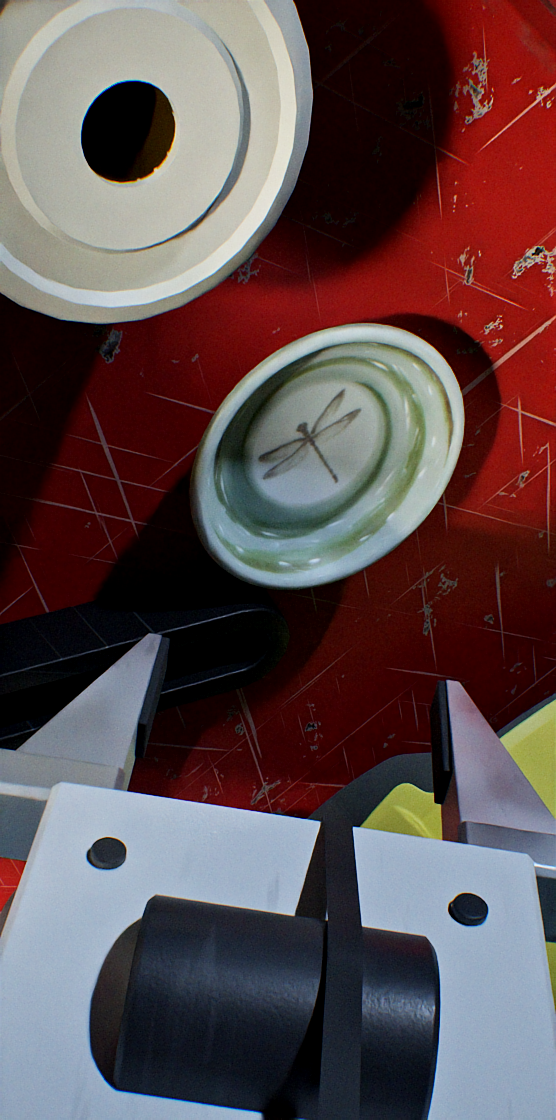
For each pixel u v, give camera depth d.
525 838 0.227
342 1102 0.147
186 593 0.398
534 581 0.488
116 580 0.393
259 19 0.240
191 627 0.386
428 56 0.325
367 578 0.444
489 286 0.384
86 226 0.248
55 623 0.383
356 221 0.348
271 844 0.202
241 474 0.376
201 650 0.416
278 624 0.402
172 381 0.355
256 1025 0.159
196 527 0.364
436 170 0.349
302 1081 0.159
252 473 0.378
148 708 0.252
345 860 0.193
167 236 0.257
